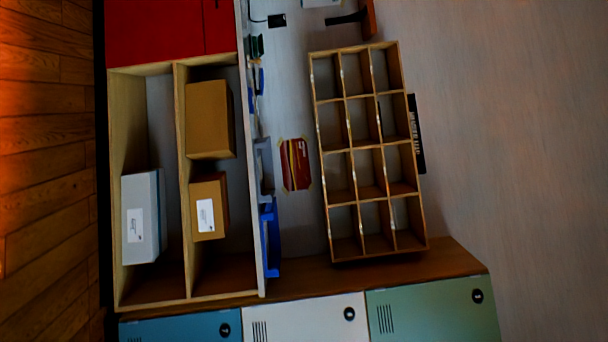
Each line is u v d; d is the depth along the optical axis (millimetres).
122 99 2192
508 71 2551
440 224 2408
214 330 1879
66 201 1752
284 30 2640
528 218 2398
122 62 2063
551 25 2593
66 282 1688
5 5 1495
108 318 1970
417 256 2156
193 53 2061
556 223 2389
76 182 1847
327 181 2464
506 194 2425
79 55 1997
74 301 1731
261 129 2536
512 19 2607
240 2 2129
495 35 2593
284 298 1912
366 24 2441
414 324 1858
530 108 2508
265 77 2591
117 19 2103
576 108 2499
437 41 2598
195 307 1927
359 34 2621
